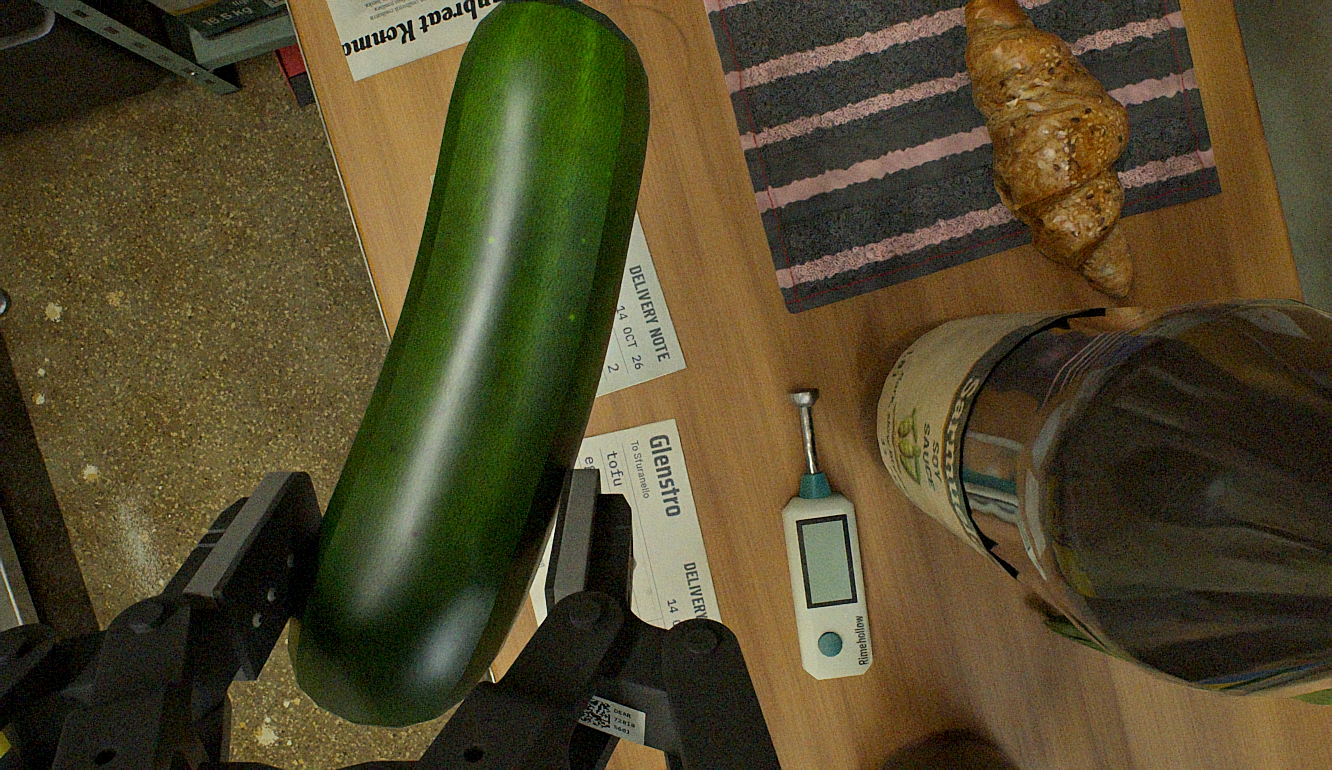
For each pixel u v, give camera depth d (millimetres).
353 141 438
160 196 1243
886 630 449
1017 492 230
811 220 431
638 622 135
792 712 453
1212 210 431
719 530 448
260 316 1252
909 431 334
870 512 445
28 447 1273
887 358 412
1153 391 204
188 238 1246
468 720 108
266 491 161
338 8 433
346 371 1254
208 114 1233
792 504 432
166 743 108
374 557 152
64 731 107
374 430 157
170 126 1236
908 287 437
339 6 433
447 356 152
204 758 123
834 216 431
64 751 104
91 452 1271
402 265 442
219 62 1134
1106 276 404
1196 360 203
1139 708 449
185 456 1268
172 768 114
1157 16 421
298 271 1246
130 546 1280
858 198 430
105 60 1061
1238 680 208
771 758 108
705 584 448
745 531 447
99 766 102
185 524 1276
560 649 124
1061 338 244
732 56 427
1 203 1249
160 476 1271
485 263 150
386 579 152
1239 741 449
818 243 432
